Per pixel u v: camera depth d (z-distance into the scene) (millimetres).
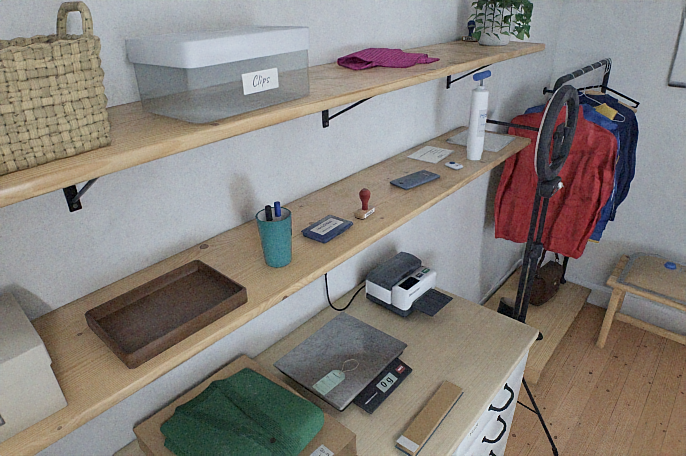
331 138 1315
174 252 1026
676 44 2132
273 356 1335
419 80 1033
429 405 1137
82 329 797
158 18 844
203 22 916
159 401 1115
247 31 742
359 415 1140
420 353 1330
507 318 1457
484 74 1402
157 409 1117
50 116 526
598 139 1834
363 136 1425
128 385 681
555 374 2383
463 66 1167
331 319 1479
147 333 777
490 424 1328
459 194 2084
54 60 510
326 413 1066
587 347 2552
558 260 2973
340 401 1132
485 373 1252
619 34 2280
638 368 2390
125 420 1052
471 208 2237
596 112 1933
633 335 2622
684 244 2431
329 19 1173
